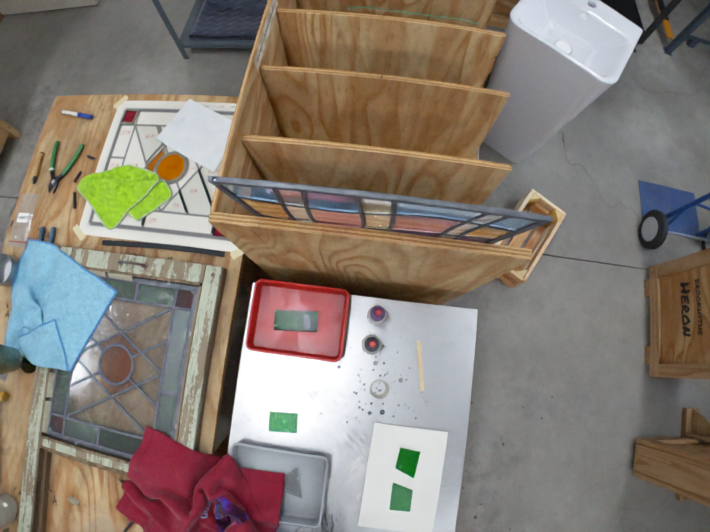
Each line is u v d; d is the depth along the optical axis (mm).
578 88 1071
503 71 1257
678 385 1594
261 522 751
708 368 1225
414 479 799
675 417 1561
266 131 823
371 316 795
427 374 854
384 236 590
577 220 1773
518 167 1831
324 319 879
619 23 1029
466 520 1487
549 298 1692
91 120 981
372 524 777
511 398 1599
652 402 1581
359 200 421
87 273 853
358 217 522
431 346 867
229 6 1897
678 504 1468
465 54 799
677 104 1942
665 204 1789
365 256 699
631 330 1656
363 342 805
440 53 809
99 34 2051
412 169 711
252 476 799
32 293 854
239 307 1687
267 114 810
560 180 1818
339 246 651
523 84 1247
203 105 983
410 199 396
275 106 828
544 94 1216
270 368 857
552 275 1715
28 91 1971
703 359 1276
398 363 860
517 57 1141
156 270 851
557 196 1799
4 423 800
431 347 867
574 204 1791
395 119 827
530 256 583
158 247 892
